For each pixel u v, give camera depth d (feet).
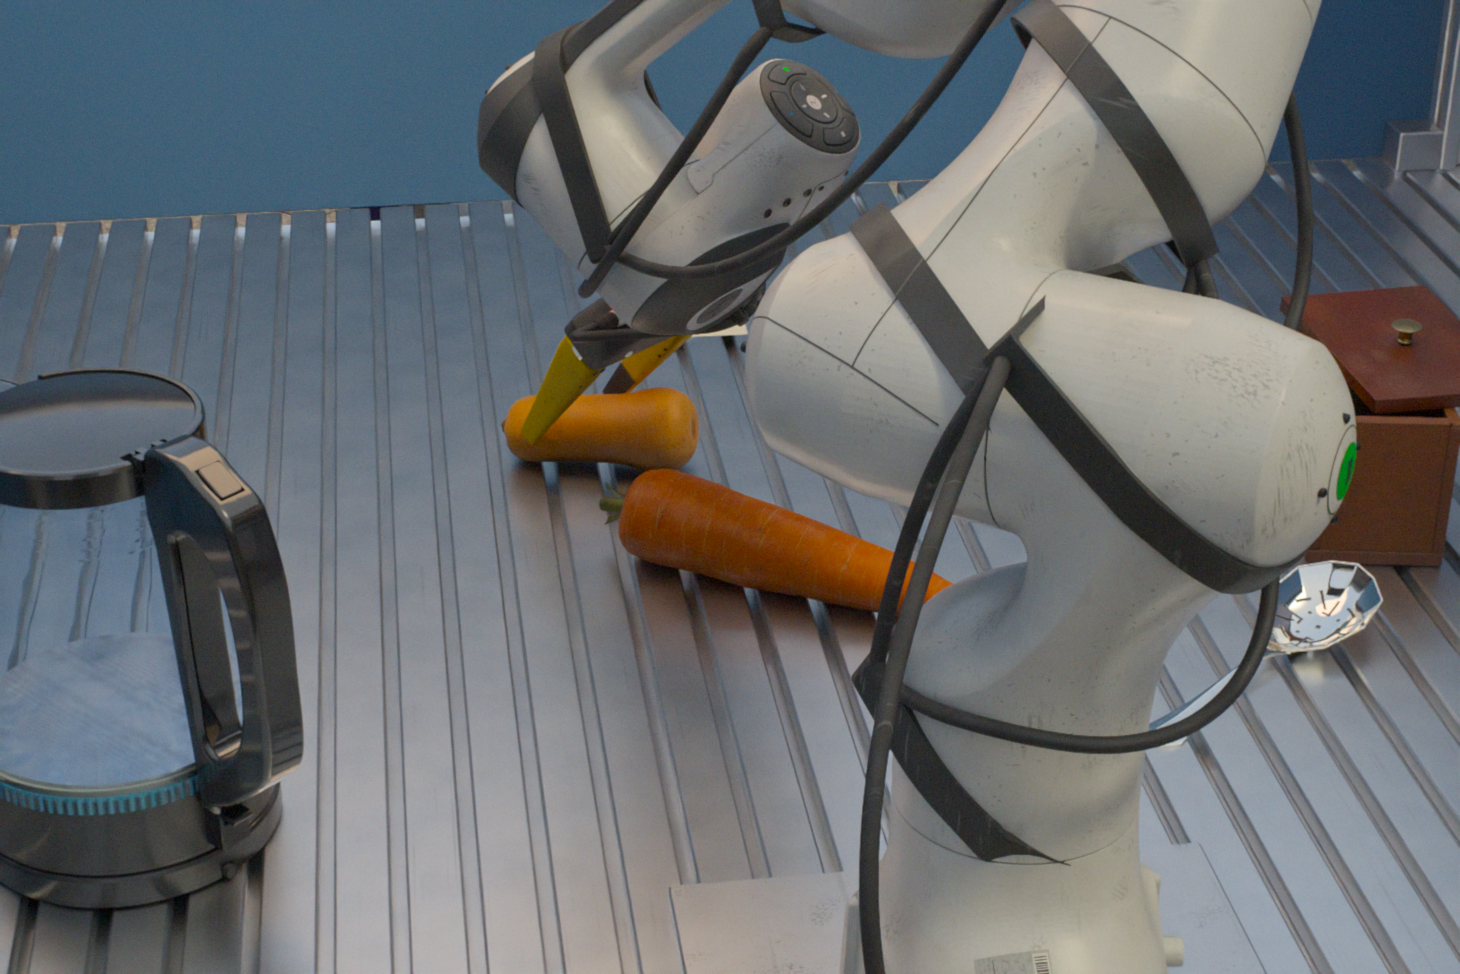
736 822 4.480
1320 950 4.162
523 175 4.684
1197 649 5.001
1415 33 7.308
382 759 4.658
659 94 7.084
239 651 3.976
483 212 7.087
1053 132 3.351
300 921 4.228
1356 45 7.301
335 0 6.838
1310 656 4.978
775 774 4.614
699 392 6.059
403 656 4.979
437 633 5.057
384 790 4.569
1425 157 7.357
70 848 4.203
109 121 6.907
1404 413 5.578
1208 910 4.201
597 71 4.614
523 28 6.944
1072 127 3.348
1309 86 7.340
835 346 3.348
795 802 4.535
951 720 3.440
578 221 4.630
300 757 4.105
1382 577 5.256
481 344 6.390
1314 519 3.196
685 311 4.667
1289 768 4.632
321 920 4.295
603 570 5.283
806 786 4.649
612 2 4.558
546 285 6.625
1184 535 3.184
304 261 6.771
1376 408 5.175
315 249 6.846
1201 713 3.393
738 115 4.718
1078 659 3.358
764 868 4.404
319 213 7.080
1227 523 3.161
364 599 5.177
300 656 4.979
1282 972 4.108
